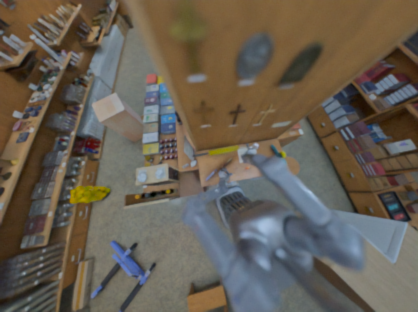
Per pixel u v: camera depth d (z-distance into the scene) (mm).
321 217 342
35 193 1206
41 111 1231
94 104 1449
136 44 3023
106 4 2712
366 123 1481
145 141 1274
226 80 407
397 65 1277
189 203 459
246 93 486
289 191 397
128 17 3104
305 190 384
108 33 2643
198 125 665
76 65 1747
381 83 1324
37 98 1285
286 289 1317
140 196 948
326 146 1859
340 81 505
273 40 307
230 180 993
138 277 1280
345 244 306
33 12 1398
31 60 1202
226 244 371
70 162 1515
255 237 469
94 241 1473
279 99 562
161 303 1268
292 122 850
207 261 1414
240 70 373
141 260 1410
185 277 1356
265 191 1714
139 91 2408
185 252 1445
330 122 1733
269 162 449
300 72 417
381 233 1030
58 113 1576
